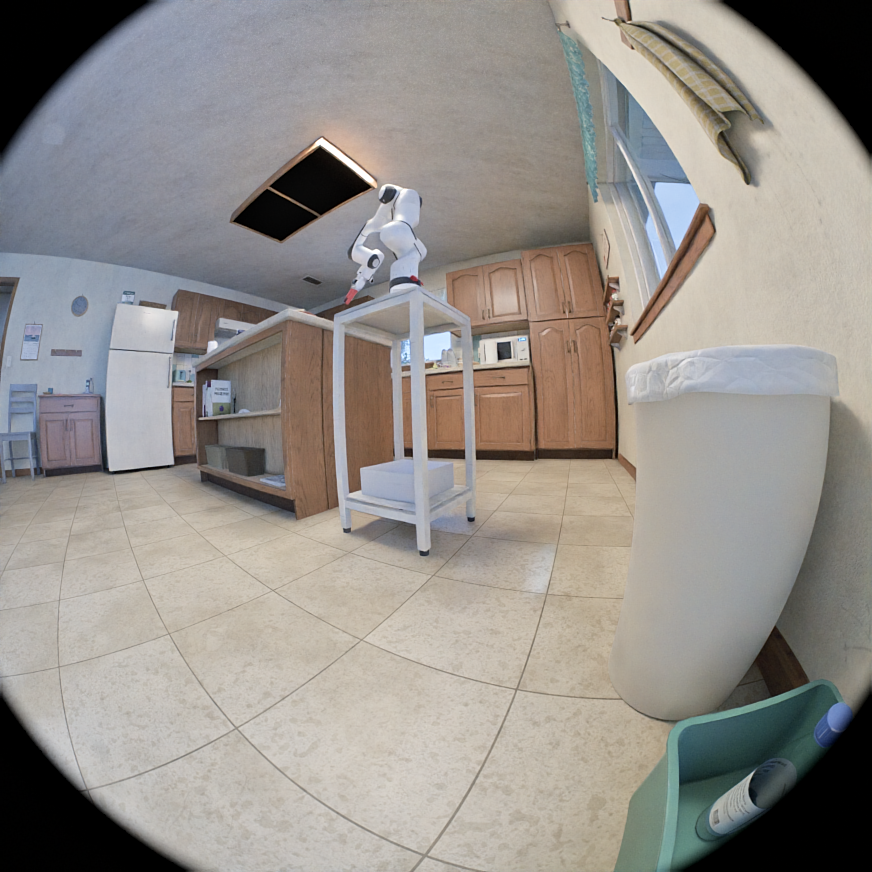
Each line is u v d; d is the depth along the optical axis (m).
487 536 0.990
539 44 0.534
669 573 0.230
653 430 0.274
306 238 2.583
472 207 2.292
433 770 0.183
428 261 3.395
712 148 0.214
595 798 0.094
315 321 1.217
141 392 1.904
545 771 0.159
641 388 0.277
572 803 0.098
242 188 1.572
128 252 1.647
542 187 1.905
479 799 0.132
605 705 0.244
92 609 0.255
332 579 0.693
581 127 0.978
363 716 0.273
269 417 1.511
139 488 1.344
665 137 0.359
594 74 0.538
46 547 0.319
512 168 1.713
